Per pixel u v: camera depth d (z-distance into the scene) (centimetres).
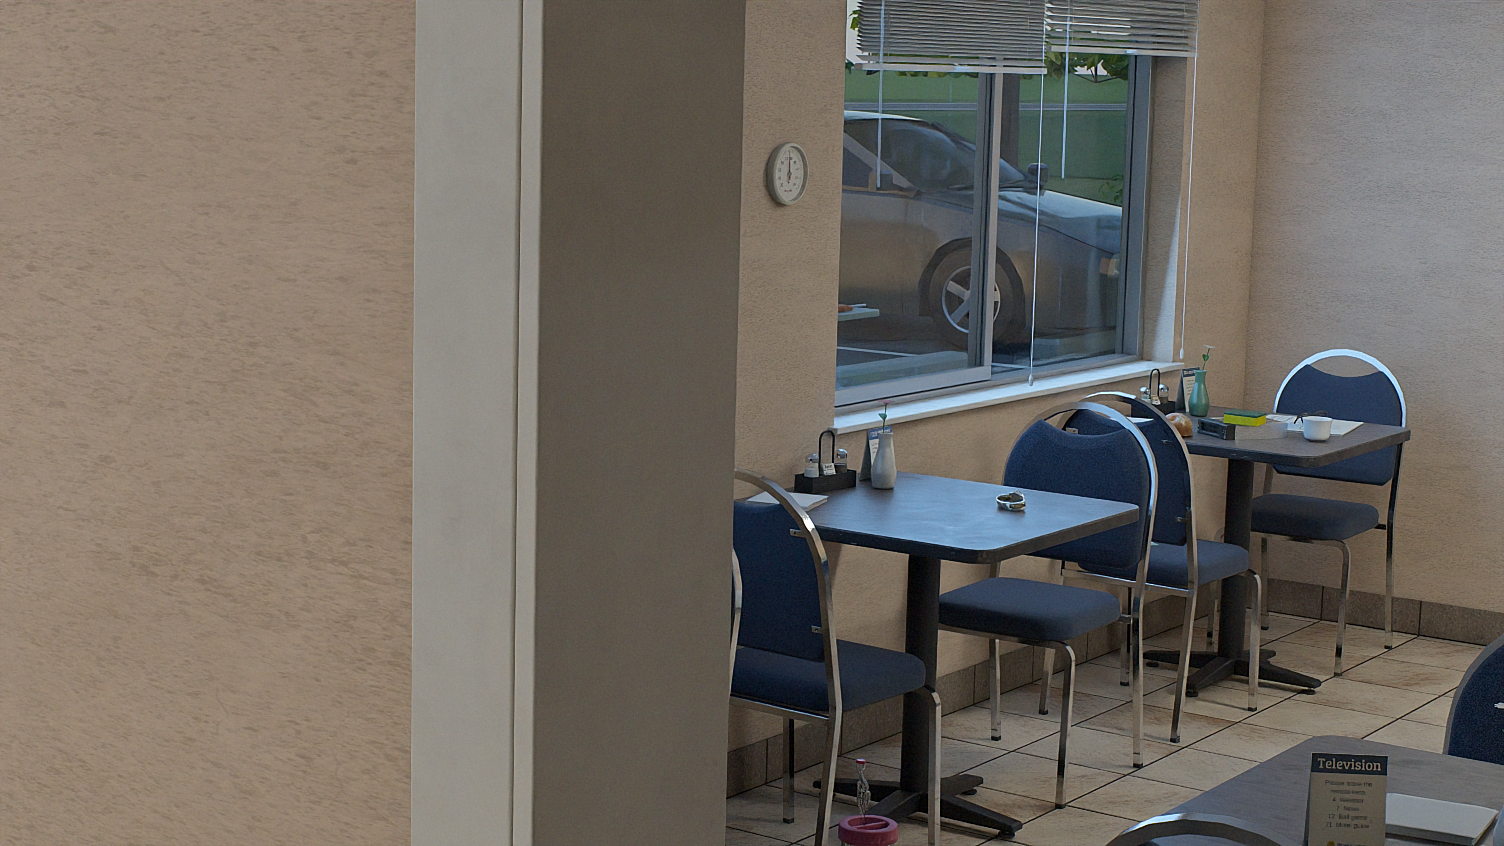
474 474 121.7
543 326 118.5
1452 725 404.0
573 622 122.9
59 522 142.8
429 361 122.7
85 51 137.2
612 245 122.2
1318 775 326.1
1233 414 691.9
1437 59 767.6
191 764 138.2
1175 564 661.6
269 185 129.7
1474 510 775.9
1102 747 650.5
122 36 135.2
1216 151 781.2
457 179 120.4
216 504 134.7
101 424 139.7
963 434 670.8
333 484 129.3
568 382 120.5
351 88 125.5
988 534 542.5
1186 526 650.5
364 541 128.4
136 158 135.6
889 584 647.9
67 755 144.6
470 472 121.9
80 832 144.7
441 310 121.9
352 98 125.6
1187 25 748.5
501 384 120.1
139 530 138.7
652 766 129.5
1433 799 346.0
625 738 127.4
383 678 128.6
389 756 129.0
